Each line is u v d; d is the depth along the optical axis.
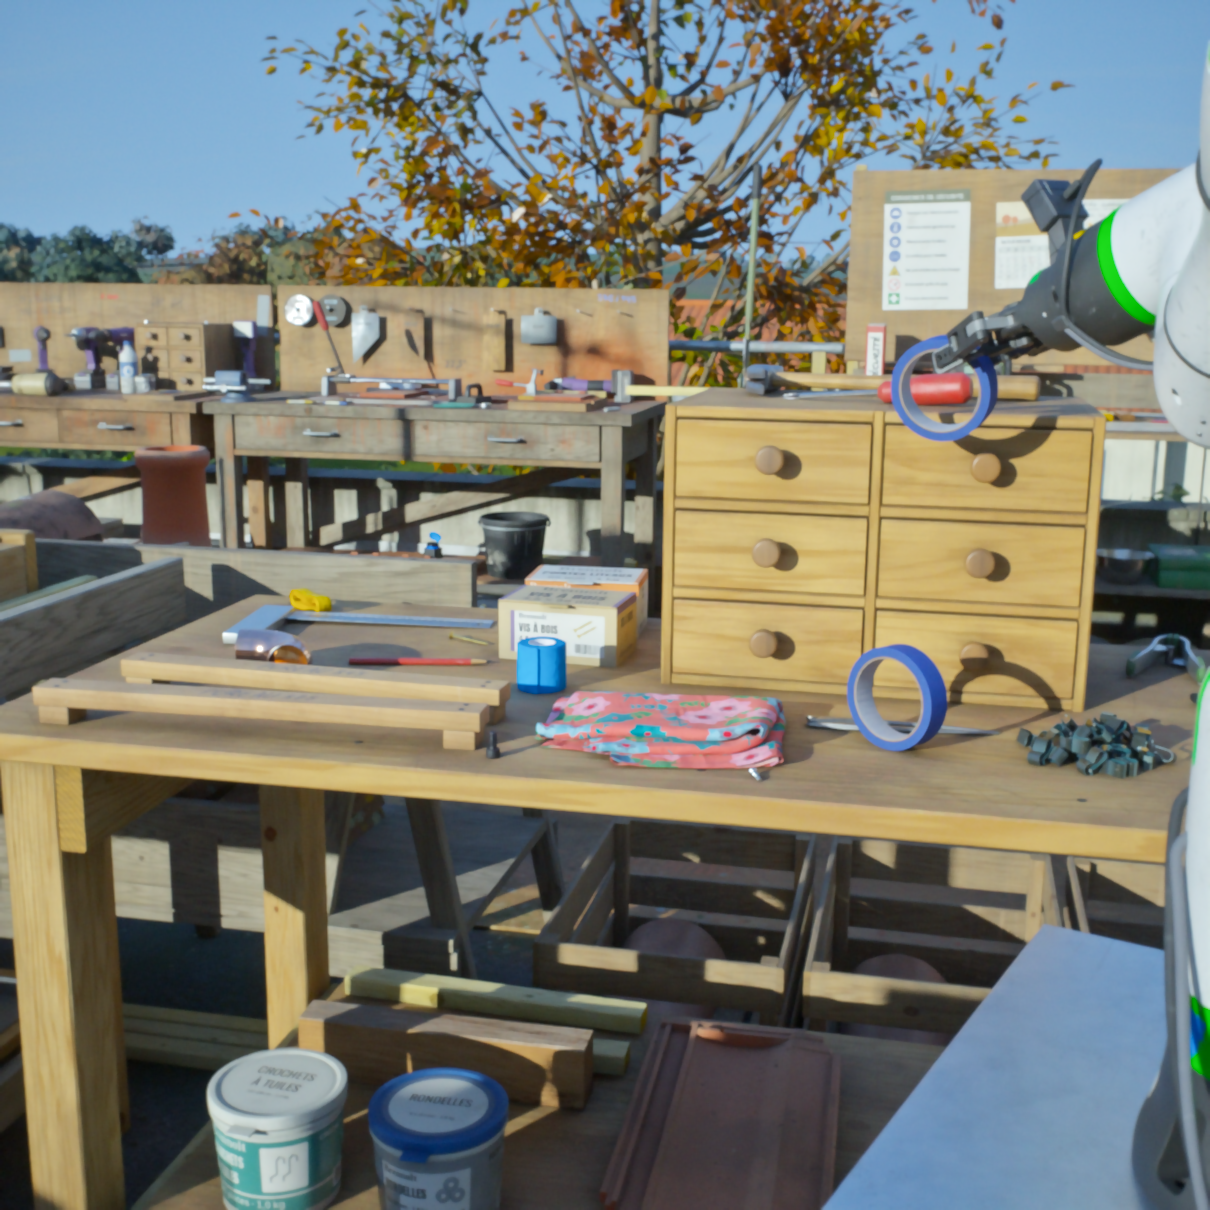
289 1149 1.514
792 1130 1.634
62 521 2.613
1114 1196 0.638
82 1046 1.484
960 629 1.510
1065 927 2.560
